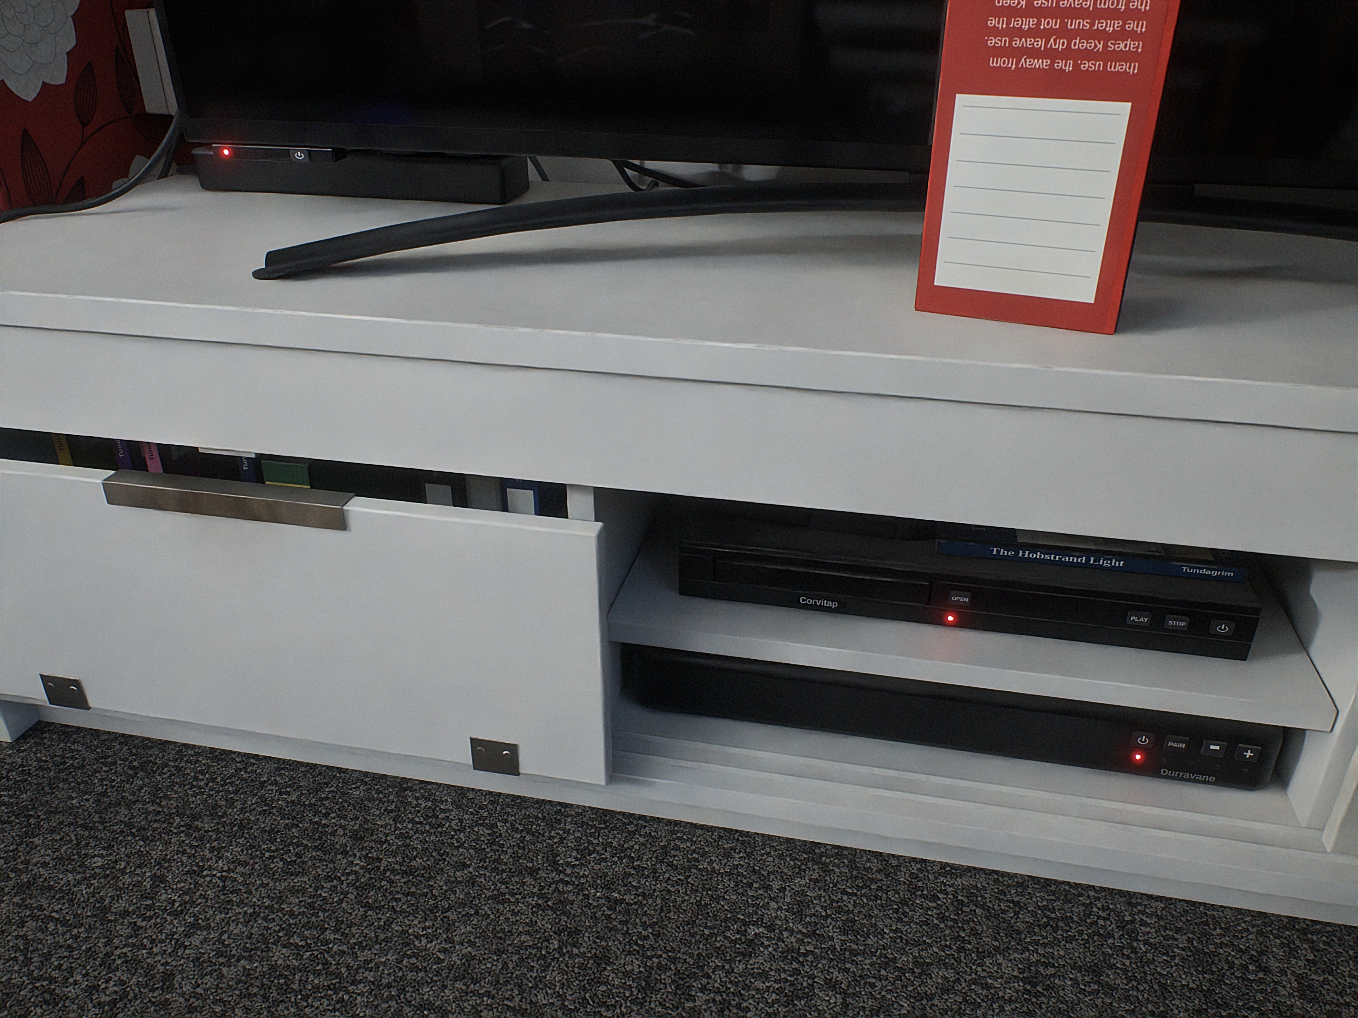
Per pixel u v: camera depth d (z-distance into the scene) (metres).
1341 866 0.628
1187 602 0.644
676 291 0.621
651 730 0.735
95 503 0.659
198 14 0.707
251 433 0.630
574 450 0.590
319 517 0.625
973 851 0.697
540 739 0.672
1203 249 0.720
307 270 0.658
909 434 0.544
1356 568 0.617
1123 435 0.522
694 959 0.636
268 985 0.618
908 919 0.664
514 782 0.755
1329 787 0.636
